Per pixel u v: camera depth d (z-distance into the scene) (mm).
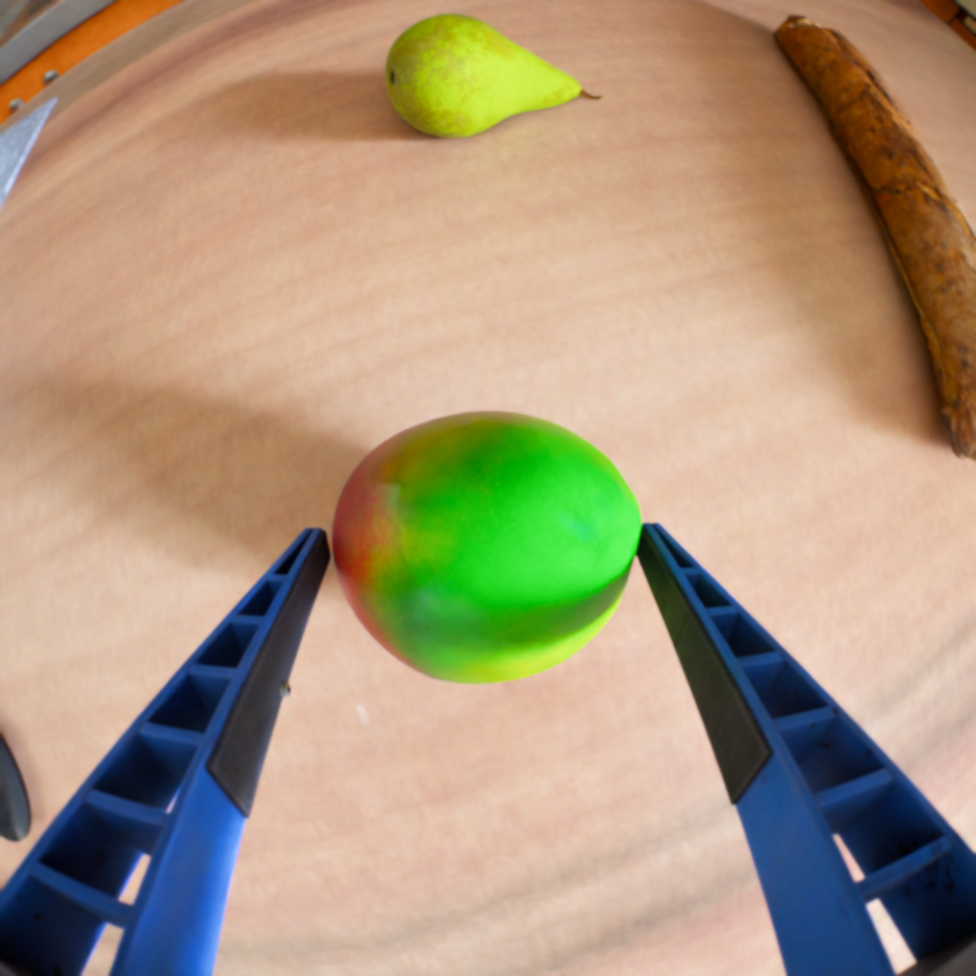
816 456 167
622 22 217
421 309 177
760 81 208
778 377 172
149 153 202
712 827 143
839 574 159
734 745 60
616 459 167
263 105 204
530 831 145
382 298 178
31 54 222
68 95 229
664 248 182
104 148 207
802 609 157
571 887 140
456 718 152
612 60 207
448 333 175
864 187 186
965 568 157
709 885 138
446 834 145
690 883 139
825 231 186
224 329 178
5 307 187
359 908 138
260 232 186
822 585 158
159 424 171
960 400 147
